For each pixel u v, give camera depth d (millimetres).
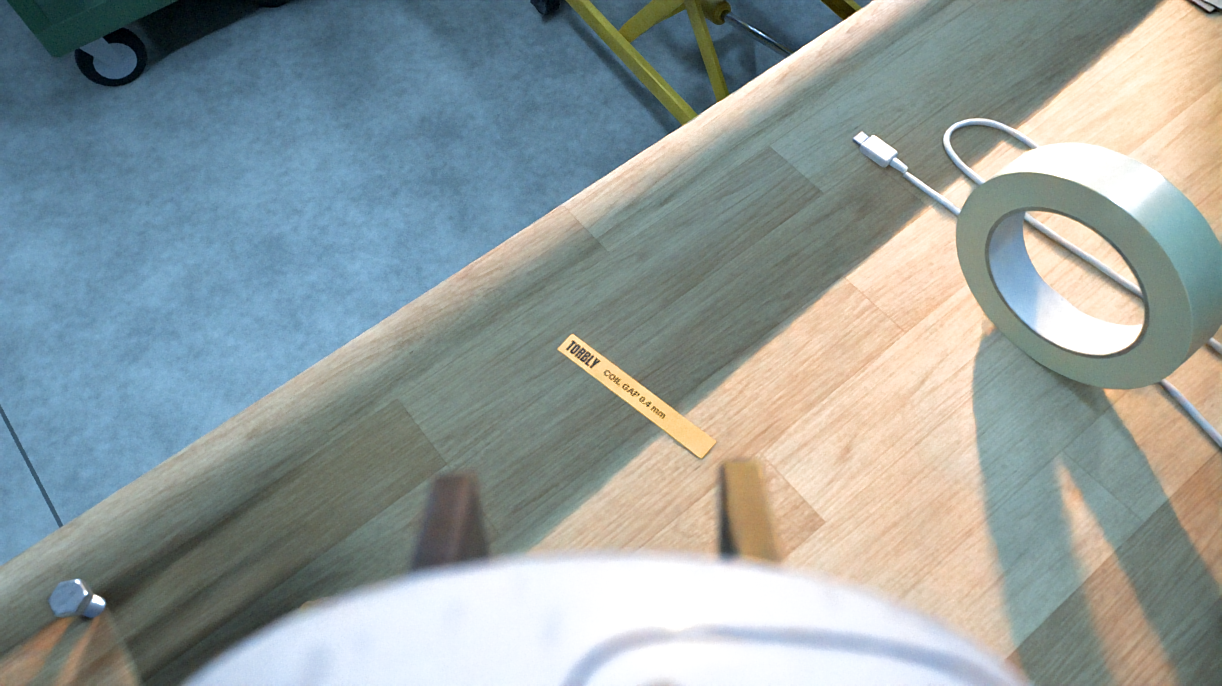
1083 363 420
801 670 51
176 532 419
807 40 1793
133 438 1421
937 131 520
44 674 391
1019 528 409
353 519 419
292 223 1612
